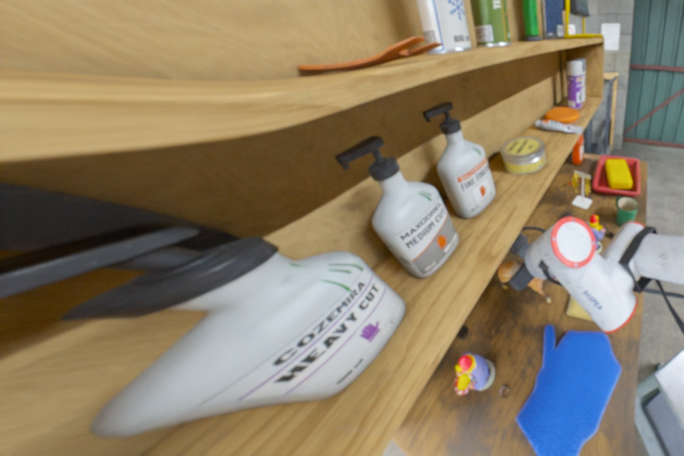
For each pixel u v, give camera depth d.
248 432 0.165
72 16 0.131
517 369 0.426
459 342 0.469
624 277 0.323
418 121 0.347
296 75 0.185
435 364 0.198
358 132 0.254
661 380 0.446
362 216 0.269
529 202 0.419
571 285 0.306
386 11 0.257
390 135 0.301
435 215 0.276
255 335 0.125
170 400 0.115
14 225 0.130
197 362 0.118
